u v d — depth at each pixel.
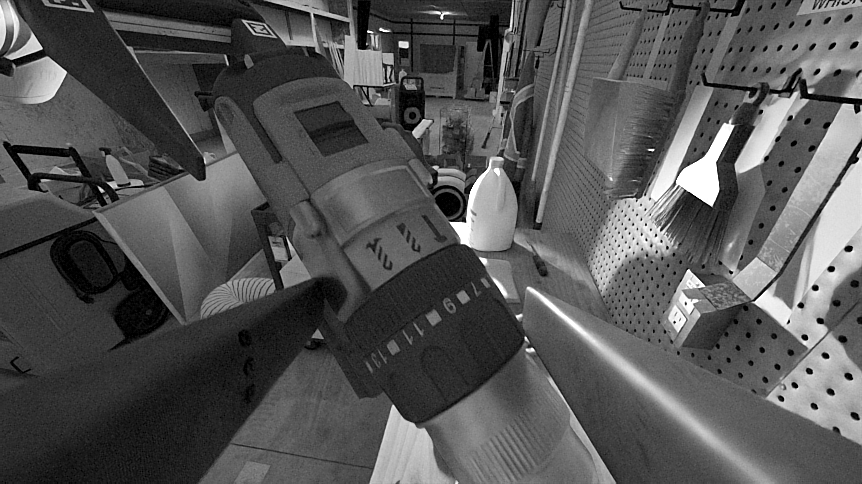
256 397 0.070
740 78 0.475
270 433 1.345
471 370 0.088
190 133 5.321
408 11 12.641
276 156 0.108
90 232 1.468
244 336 0.065
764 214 0.412
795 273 0.364
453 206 3.062
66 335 1.436
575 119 1.335
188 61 4.478
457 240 0.110
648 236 0.681
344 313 0.104
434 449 0.517
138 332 1.717
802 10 0.388
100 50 0.164
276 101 0.107
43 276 1.336
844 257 0.318
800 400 0.345
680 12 0.649
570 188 1.303
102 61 0.161
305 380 1.568
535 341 0.103
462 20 14.657
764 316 0.397
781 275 0.380
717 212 0.433
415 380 0.090
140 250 1.623
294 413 1.423
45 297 1.347
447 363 0.089
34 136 3.482
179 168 2.588
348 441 1.329
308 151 0.102
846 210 0.320
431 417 0.093
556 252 1.066
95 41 0.165
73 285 1.426
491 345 0.093
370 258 0.096
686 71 0.534
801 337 0.351
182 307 1.822
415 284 0.093
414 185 0.108
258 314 0.073
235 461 1.249
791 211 0.335
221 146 5.218
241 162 2.414
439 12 12.552
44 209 1.316
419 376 0.090
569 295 0.872
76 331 1.470
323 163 0.101
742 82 0.470
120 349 0.053
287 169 0.102
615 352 0.064
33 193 1.317
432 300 0.092
